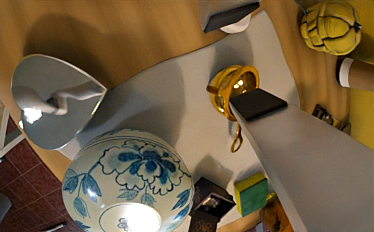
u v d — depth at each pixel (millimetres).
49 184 1057
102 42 164
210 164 254
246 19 169
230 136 248
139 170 123
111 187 116
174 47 188
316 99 285
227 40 201
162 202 130
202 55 199
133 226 127
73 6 141
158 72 191
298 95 265
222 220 312
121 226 124
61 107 137
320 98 288
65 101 137
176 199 138
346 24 148
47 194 1076
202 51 197
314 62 256
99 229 120
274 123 56
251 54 216
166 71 194
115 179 117
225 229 329
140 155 127
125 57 177
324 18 168
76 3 141
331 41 175
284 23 216
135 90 190
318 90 280
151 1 164
